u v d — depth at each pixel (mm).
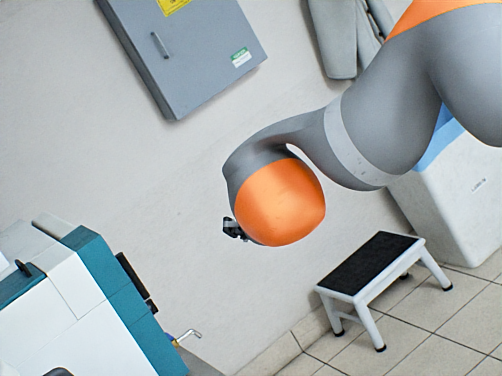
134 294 2148
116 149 3480
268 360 3843
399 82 1281
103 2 3328
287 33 3720
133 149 3508
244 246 3748
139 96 3494
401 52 1272
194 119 3596
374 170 1328
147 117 3517
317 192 1440
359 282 3653
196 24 3436
